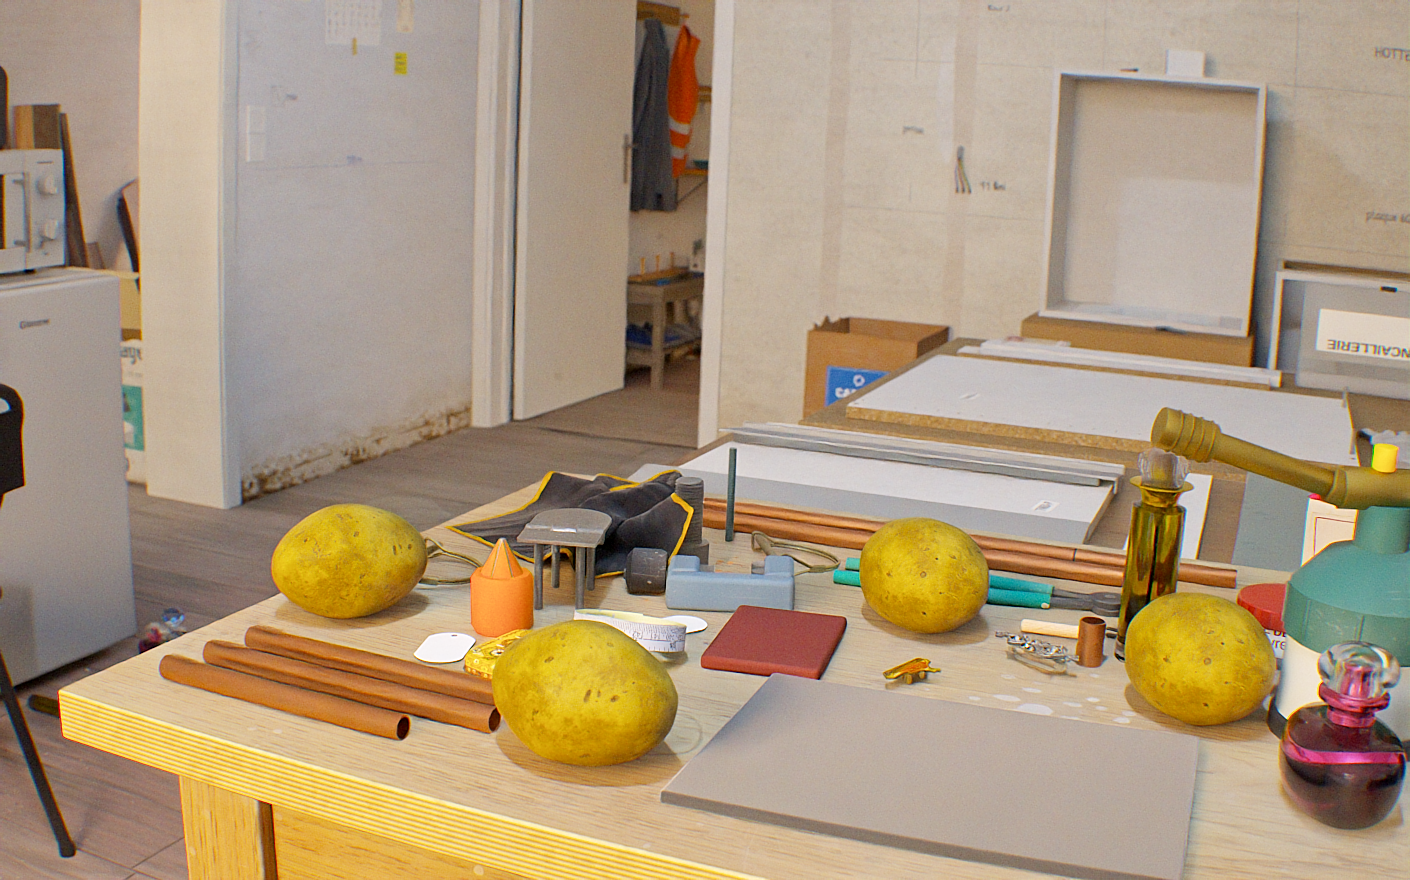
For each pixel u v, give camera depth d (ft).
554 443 17.320
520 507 3.794
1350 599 2.356
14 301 8.680
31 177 9.209
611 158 19.655
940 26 14.986
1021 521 4.571
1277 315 12.352
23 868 7.020
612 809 2.196
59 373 9.129
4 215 9.040
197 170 13.338
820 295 16.075
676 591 3.100
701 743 2.449
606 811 2.189
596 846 2.098
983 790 2.243
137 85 28.998
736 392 16.683
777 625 2.958
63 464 9.257
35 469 9.024
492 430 17.892
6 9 25.341
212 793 2.574
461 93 16.950
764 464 5.398
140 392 14.479
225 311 13.573
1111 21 14.281
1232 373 8.366
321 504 14.279
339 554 2.844
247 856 2.571
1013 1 14.633
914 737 2.442
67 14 26.821
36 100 26.470
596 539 3.026
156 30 13.253
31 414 8.938
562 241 18.770
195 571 12.030
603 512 3.490
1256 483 5.347
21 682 9.078
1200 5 13.892
